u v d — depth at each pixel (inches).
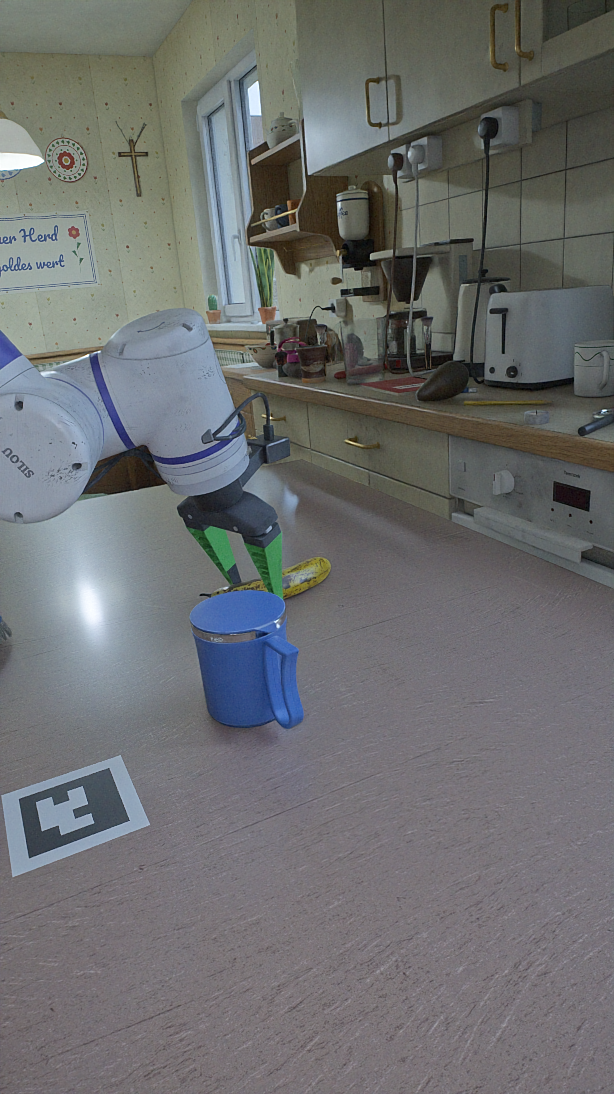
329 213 94.94
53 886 18.27
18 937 16.78
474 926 16.09
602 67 44.86
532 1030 13.64
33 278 159.91
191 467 27.42
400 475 56.60
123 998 15.06
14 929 17.02
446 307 73.77
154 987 15.26
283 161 106.53
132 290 170.35
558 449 39.02
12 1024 14.63
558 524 41.23
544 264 66.59
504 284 62.41
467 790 20.51
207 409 26.42
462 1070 13.04
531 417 41.92
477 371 63.87
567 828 18.72
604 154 57.72
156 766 22.83
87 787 22.06
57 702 27.13
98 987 15.35
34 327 163.11
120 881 18.28
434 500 52.93
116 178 161.61
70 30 137.59
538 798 19.92
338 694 26.05
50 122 152.46
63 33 138.72
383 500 49.19
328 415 65.98
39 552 44.71
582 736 22.41
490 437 44.14
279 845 19.07
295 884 17.73
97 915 17.27
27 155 119.67
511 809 19.60
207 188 151.97
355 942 15.96
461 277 72.18
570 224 62.68
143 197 165.36
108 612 34.88
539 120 53.53
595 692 24.69
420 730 23.51
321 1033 13.98
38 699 27.45
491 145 53.86
